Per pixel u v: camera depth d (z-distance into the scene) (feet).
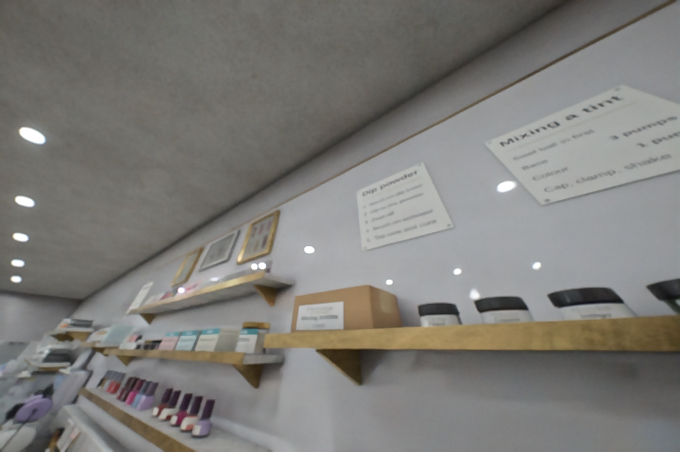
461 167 1.658
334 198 2.512
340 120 3.195
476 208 1.404
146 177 4.316
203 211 5.359
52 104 3.039
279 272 2.358
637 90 1.207
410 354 1.175
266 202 3.978
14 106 3.072
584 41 1.697
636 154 1.055
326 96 2.896
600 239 0.972
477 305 0.838
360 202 2.162
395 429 1.039
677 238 0.843
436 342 0.722
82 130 3.398
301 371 1.522
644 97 1.168
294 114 3.123
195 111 3.102
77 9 2.180
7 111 3.139
